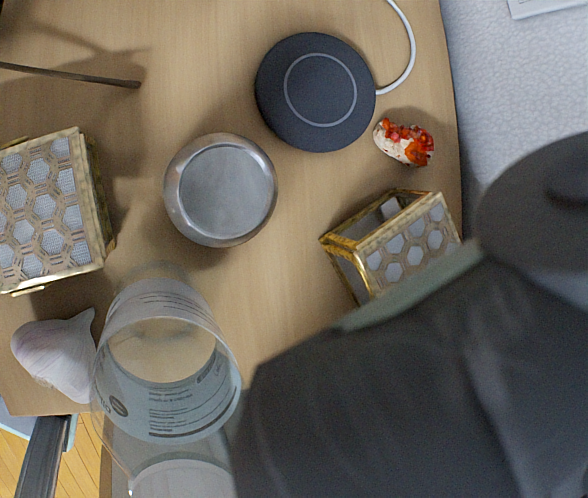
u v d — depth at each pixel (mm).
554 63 224
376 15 287
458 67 327
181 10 235
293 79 262
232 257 279
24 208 171
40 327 201
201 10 240
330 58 269
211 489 80
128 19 223
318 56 266
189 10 237
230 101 260
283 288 296
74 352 206
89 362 214
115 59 226
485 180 328
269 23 259
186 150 164
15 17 186
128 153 242
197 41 244
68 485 1046
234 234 172
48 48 205
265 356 300
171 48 239
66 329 213
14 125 206
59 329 210
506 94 281
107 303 251
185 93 248
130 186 246
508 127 289
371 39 289
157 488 77
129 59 230
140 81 236
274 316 297
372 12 286
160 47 236
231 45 253
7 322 223
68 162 178
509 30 255
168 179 164
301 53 261
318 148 278
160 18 231
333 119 277
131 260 253
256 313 292
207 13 242
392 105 305
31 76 204
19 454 963
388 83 301
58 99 216
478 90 311
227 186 169
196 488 78
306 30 270
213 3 242
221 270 277
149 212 253
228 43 252
